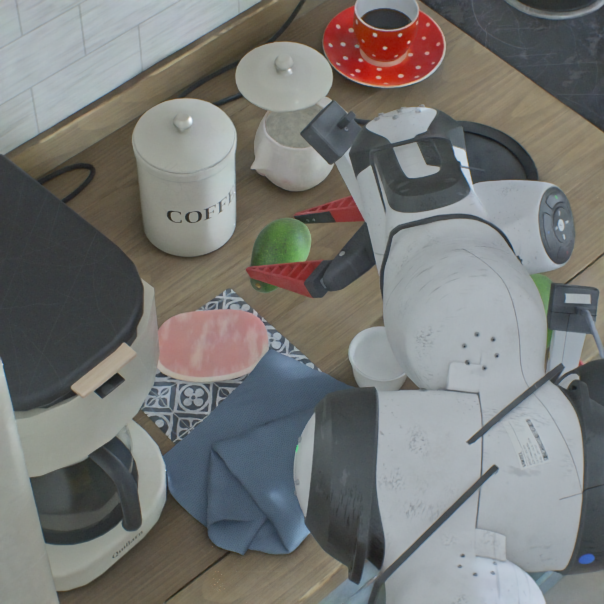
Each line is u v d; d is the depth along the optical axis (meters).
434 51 1.938
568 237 1.343
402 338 1.005
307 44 1.962
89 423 1.304
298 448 0.962
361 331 1.688
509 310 0.974
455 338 0.971
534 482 0.921
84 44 1.739
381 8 1.936
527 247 1.313
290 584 1.501
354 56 1.937
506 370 0.974
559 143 1.866
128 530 1.445
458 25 2.003
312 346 1.675
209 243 1.733
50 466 1.319
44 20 1.667
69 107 1.789
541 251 1.315
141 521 1.435
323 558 1.519
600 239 1.775
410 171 1.165
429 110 1.302
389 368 1.643
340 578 1.530
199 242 1.725
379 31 1.869
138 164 1.665
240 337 1.675
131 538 1.498
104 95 1.822
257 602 1.489
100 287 1.295
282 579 1.504
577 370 1.308
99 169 1.826
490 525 0.922
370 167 1.281
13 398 1.227
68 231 1.332
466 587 0.882
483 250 1.034
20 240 1.325
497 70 1.940
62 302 1.285
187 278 1.729
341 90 1.913
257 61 1.726
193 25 1.859
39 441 1.283
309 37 1.970
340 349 1.673
